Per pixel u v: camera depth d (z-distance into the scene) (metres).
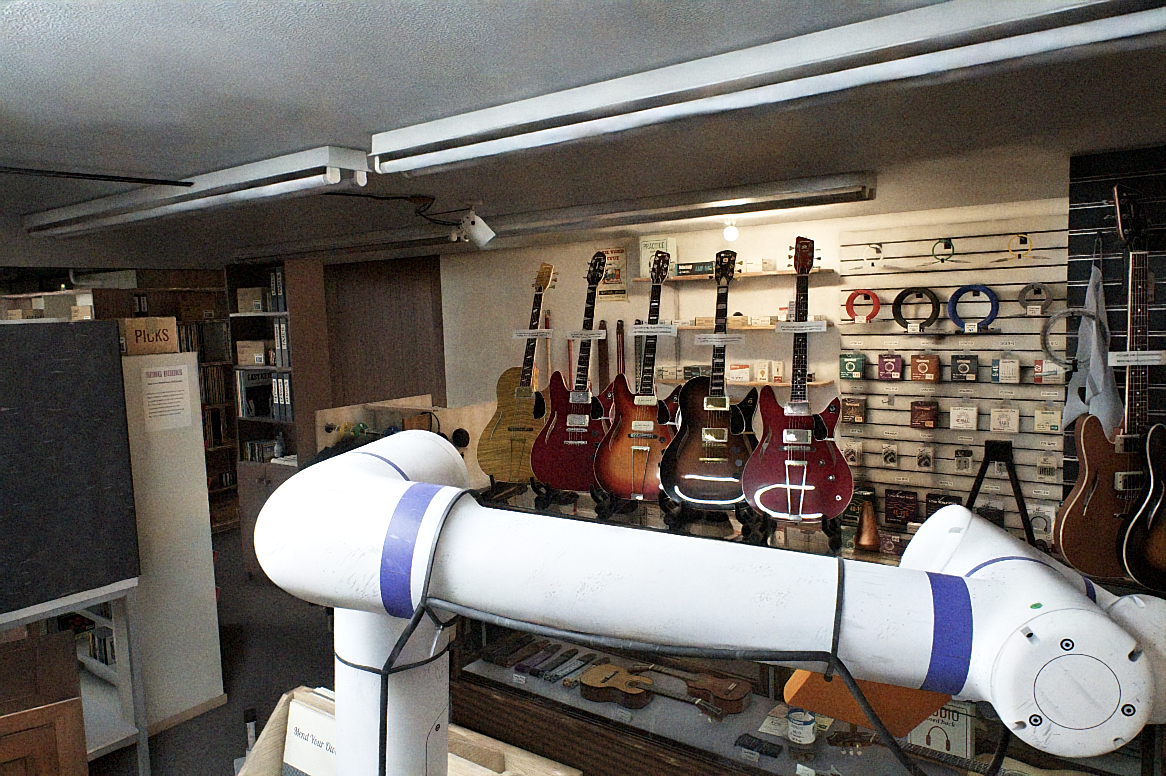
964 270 3.841
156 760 3.277
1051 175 2.874
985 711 0.841
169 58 1.251
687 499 2.907
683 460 2.945
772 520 2.930
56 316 6.484
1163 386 2.343
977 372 3.809
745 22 1.177
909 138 2.099
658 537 0.635
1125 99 1.744
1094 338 2.341
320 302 5.094
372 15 1.099
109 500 2.961
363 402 6.576
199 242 4.322
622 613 0.609
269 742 1.491
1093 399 2.354
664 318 4.837
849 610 0.578
